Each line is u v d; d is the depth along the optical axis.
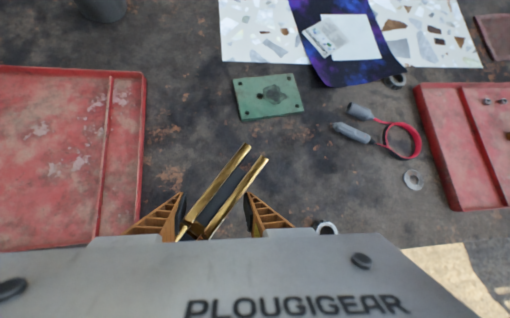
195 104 0.390
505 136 0.484
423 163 0.434
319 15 0.497
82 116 0.351
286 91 0.417
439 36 0.541
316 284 0.059
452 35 0.549
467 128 0.474
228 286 0.056
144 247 0.068
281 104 0.408
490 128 0.483
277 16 0.477
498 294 1.286
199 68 0.411
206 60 0.419
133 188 0.333
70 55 0.377
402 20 0.537
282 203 0.366
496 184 0.441
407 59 0.504
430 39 0.534
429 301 0.057
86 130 0.346
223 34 0.441
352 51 0.483
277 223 0.112
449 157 0.445
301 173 0.387
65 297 0.051
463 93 0.489
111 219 0.318
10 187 0.309
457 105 0.487
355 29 0.502
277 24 0.471
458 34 0.554
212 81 0.408
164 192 0.341
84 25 0.397
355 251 0.074
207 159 0.366
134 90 0.377
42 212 0.307
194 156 0.364
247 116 0.389
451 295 0.060
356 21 0.510
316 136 0.412
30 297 0.051
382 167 0.417
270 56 0.445
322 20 0.493
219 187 0.133
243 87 0.404
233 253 0.068
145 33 0.413
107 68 0.382
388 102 0.462
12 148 0.323
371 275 0.064
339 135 0.421
